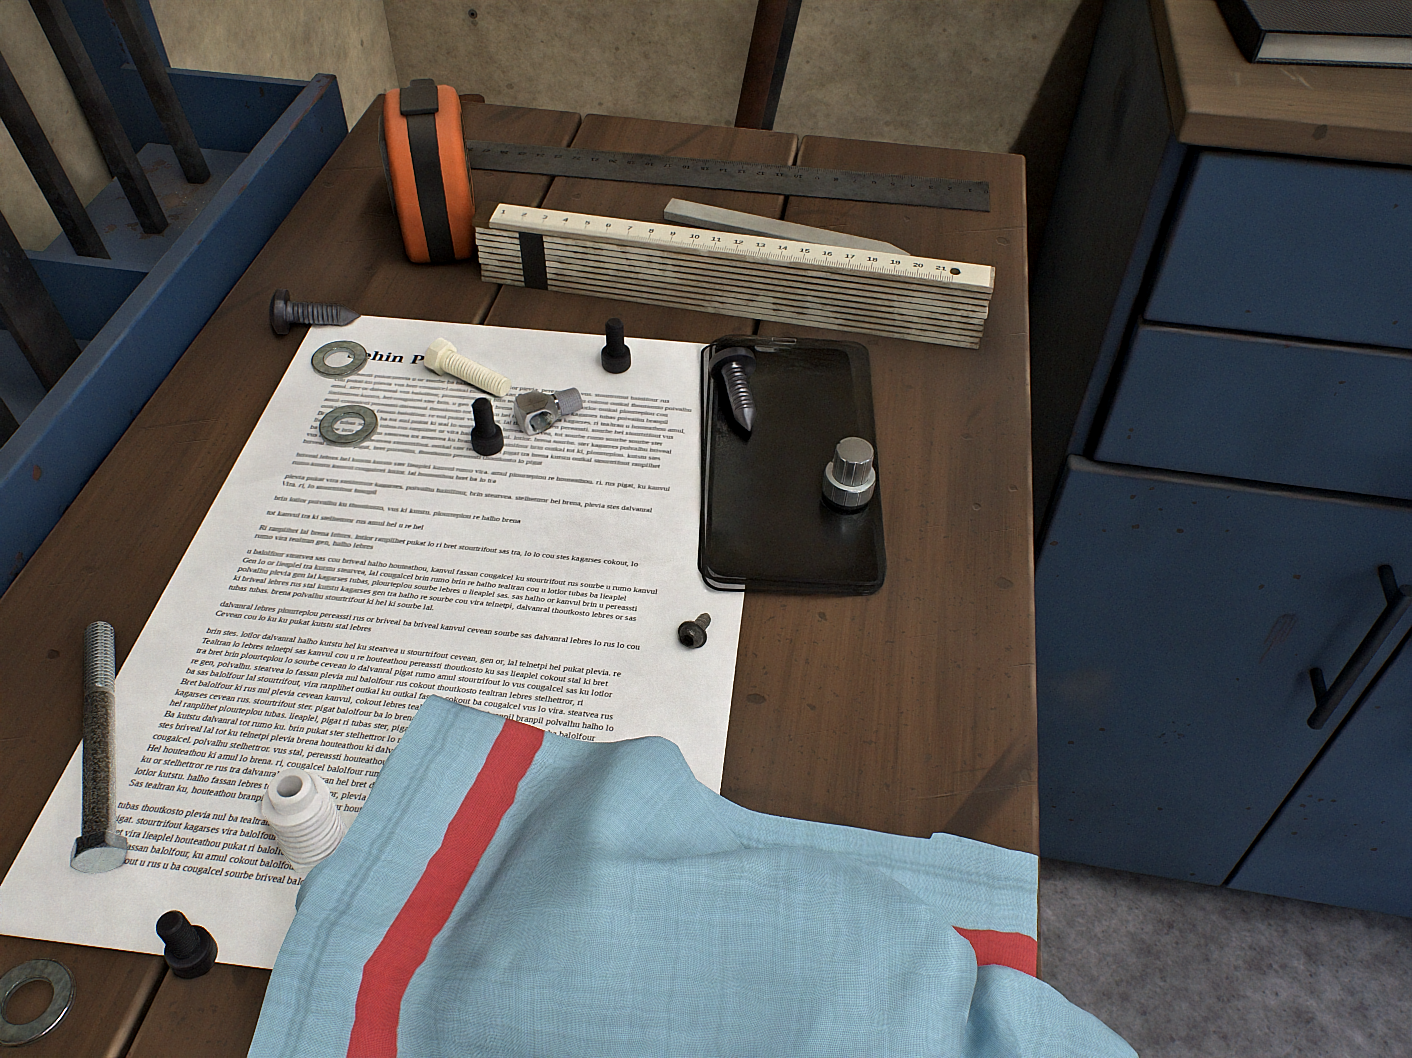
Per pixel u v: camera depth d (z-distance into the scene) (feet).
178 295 1.708
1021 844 1.199
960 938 0.957
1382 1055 3.847
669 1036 0.944
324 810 1.121
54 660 1.347
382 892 1.119
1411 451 2.566
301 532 1.477
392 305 1.803
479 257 1.816
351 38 3.350
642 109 3.624
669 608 1.398
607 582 1.425
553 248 1.771
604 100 3.624
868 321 1.744
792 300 1.747
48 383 1.689
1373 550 2.791
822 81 3.456
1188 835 3.812
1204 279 2.354
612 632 1.373
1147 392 2.578
